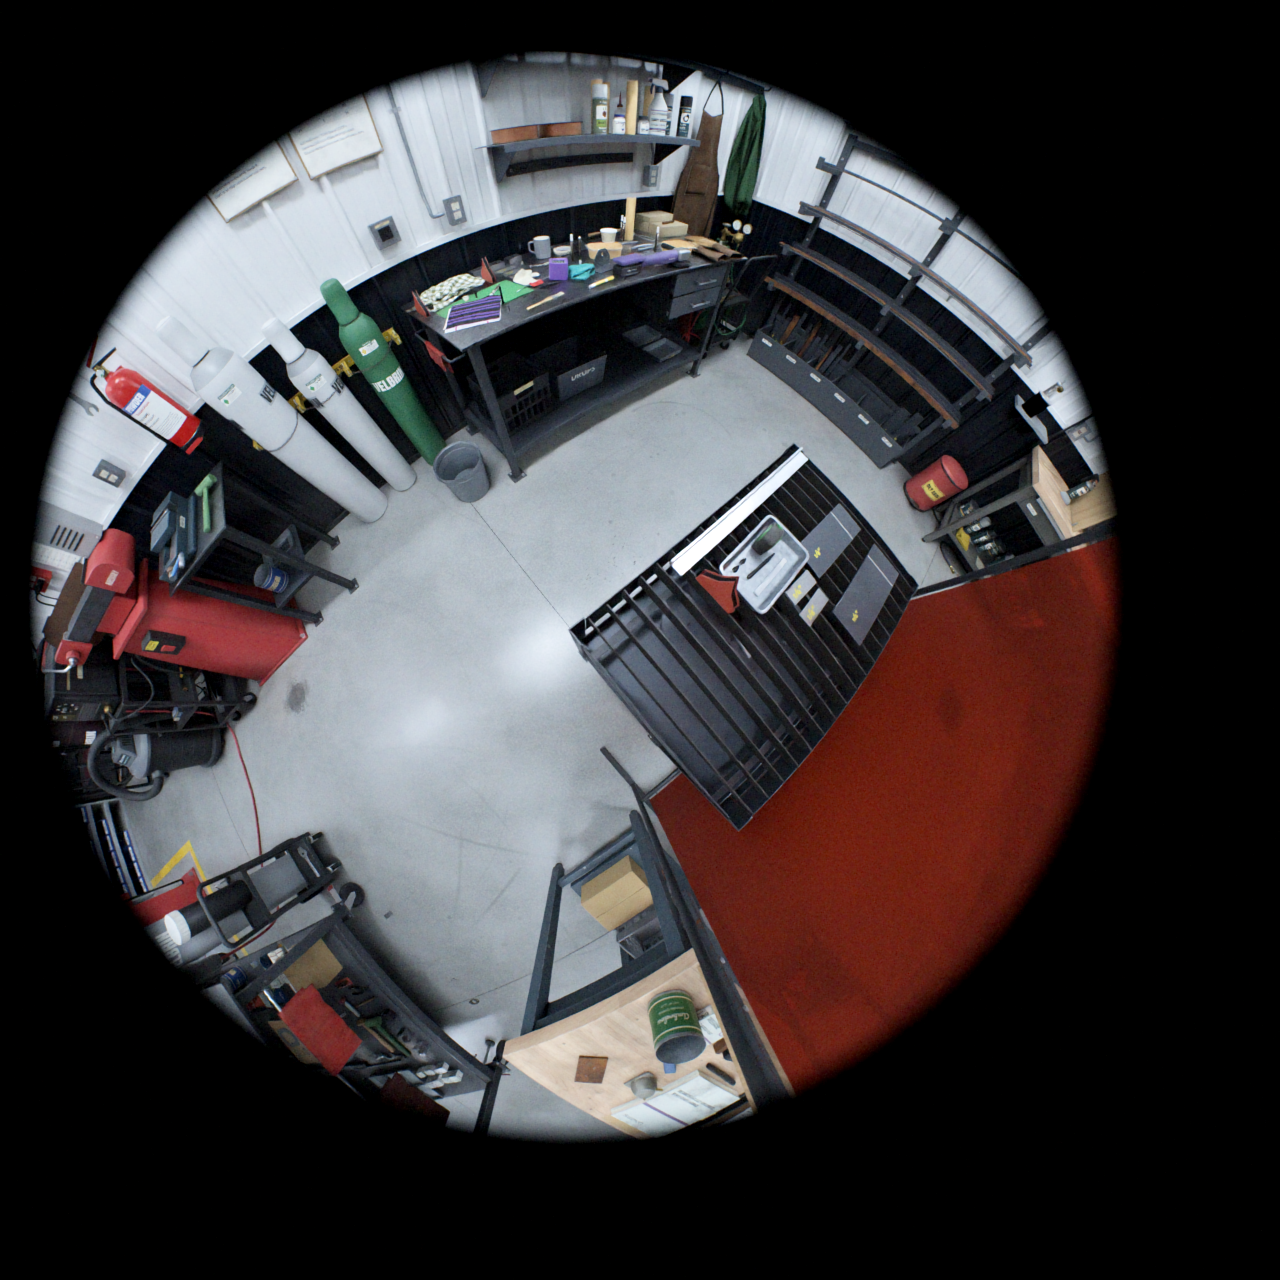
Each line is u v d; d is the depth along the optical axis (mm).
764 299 1728
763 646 782
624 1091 262
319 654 1480
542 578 1544
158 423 509
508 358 1412
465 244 891
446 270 958
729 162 873
